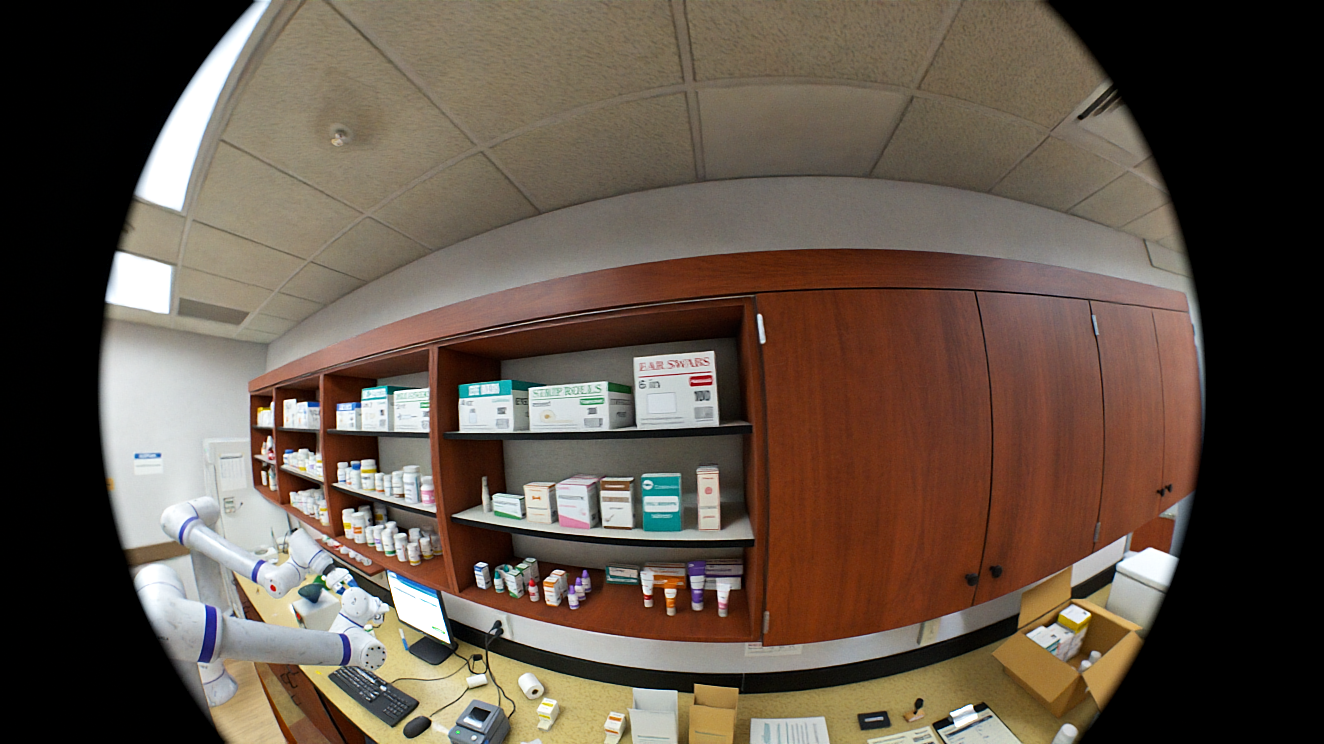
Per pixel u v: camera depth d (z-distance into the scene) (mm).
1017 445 427
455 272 1153
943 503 468
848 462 522
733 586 761
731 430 611
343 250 958
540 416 742
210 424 1164
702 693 665
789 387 555
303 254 865
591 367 976
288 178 481
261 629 270
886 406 512
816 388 545
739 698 773
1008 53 212
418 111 492
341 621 555
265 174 415
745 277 583
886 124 578
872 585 488
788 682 762
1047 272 410
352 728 567
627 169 875
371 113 437
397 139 552
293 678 593
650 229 981
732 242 923
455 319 726
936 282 495
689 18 378
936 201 771
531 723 660
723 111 639
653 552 900
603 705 776
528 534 689
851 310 537
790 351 559
